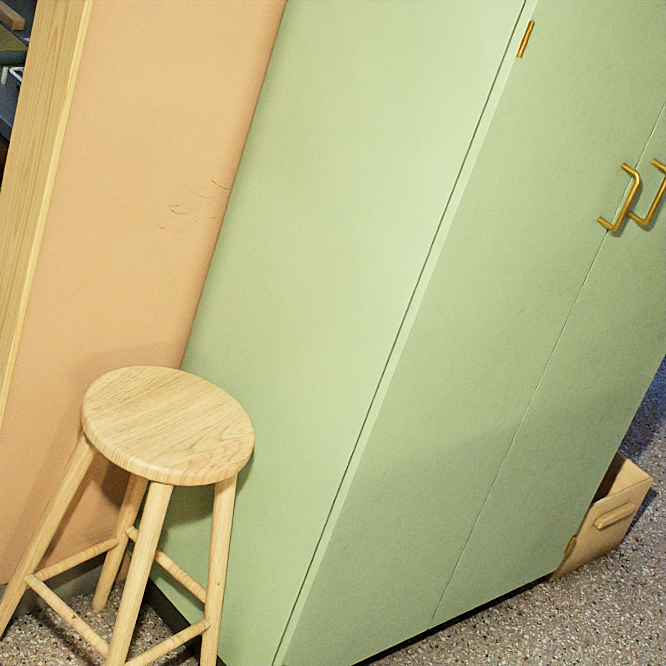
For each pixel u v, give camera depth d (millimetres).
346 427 2200
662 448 3848
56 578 2602
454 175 1956
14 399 2249
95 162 2072
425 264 2030
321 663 2528
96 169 2081
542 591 3137
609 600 3185
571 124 2044
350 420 2191
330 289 2176
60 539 2547
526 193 2070
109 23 1940
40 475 2404
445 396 2263
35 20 1977
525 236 2141
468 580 2771
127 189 2149
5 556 2467
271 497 2363
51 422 2343
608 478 3347
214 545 2331
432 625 2778
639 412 3983
